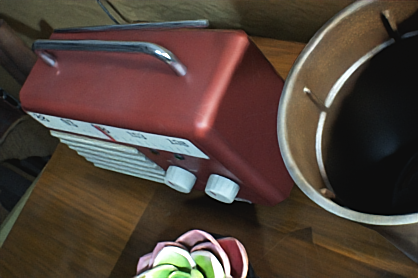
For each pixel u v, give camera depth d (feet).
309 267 1.625
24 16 3.794
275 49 2.114
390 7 1.306
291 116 1.267
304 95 1.314
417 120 1.557
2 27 2.752
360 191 1.441
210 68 1.479
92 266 2.029
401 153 1.603
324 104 1.368
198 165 1.631
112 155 1.912
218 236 1.458
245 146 1.538
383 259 1.528
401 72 1.434
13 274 2.215
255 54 1.537
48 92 1.795
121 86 1.622
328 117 1.368
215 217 1.874
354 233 1.609
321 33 1.311
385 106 1.488
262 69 1.565
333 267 1.589
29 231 2.292
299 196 1.760
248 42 1.514
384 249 1.541
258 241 1.751
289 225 1.726
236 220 1.829
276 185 1.661
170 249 1.380
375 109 1.476
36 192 2.390
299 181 1.146
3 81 6.670
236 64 1.490
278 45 2.117
